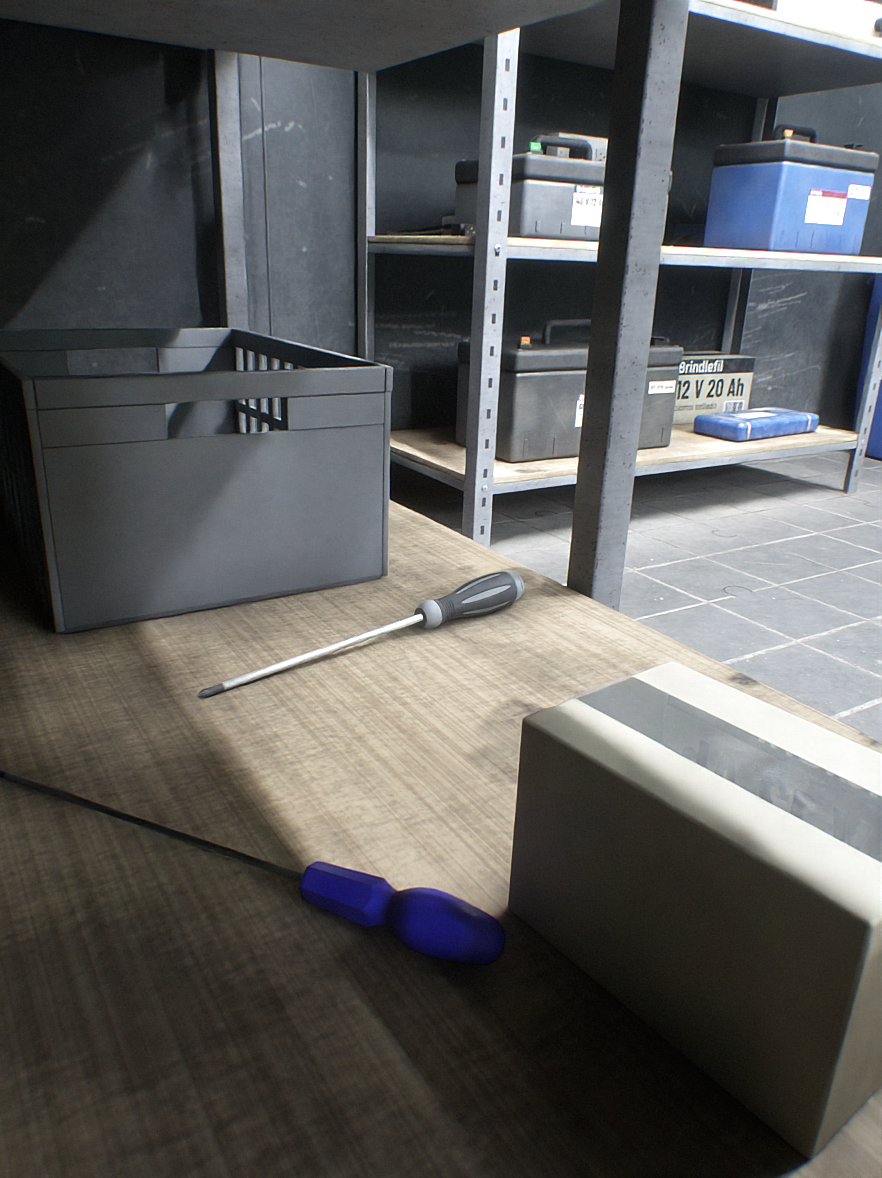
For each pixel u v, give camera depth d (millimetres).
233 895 426
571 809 372
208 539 735
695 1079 339
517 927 413
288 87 1552
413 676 654
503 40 1254
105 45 1387
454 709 609
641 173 700
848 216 1822
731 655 1191
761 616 1329
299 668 659
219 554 744
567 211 1445
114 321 1524
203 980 376
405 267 1781
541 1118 321
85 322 1500
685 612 1333
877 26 1695
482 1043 351
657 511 1870
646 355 766
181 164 1500
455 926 378
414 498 1895
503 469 1563
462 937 376
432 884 439
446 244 1449
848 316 2578
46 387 630
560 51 1716
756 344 2408
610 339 751
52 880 431
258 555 764
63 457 653
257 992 371
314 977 380
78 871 438
